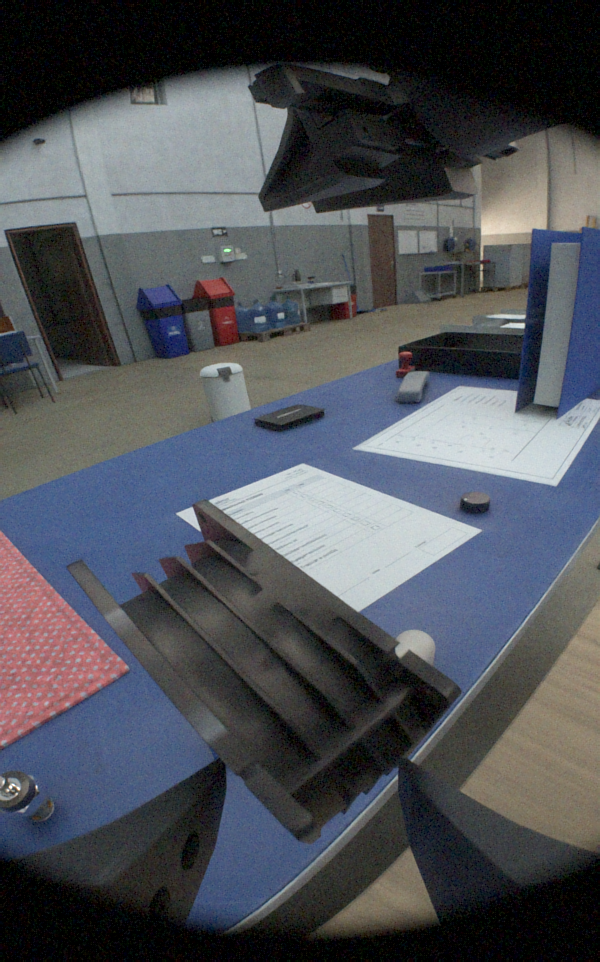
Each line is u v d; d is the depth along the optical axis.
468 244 10.488
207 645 0.084
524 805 0.219
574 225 12.543
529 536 0.454
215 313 6.091
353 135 0.133
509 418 0.764
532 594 0.379
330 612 0.088
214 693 0.078
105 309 5.456
